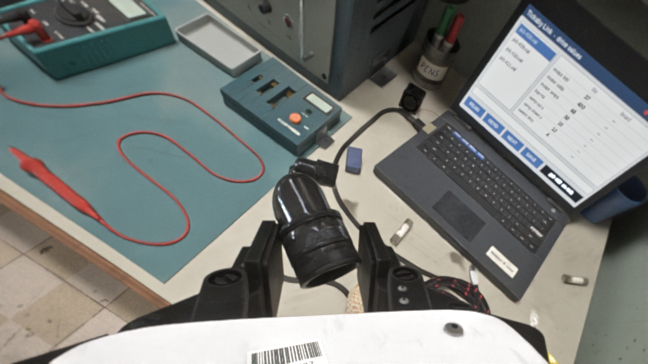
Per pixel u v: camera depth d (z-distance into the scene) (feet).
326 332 0.203
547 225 1.872
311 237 0.375
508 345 0.212
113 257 1.198
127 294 3.367
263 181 1.498
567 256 1.915
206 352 0.177
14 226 3.319
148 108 1.466
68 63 1.377
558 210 1.943
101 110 1.397
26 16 1.273
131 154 1.361
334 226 0.392
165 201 1.327
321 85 1.815
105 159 1.322
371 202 1.642
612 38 1.451
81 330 3.144
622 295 1.909
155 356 0.172
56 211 1.204
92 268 3.367
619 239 2.283
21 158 1.190
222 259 1.312
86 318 3.191
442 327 0.223
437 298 0.332
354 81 1.845
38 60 1.316
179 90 1.550
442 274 1.603
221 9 1.796
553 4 1.495
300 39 1.503
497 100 1.819
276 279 0.388
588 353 1.847
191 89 1.573
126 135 1.377
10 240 3.264
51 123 1.315
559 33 1.533
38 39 1.308
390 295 0.297
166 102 1.505
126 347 0.179
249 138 1.564
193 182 1.394
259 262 0.316
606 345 1.771
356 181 1.664
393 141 1.851
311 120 1.600
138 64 1.538
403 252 1.584
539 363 0.200
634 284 1.883
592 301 2.107
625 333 1.713
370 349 0.190
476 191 1.806
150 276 1.210
